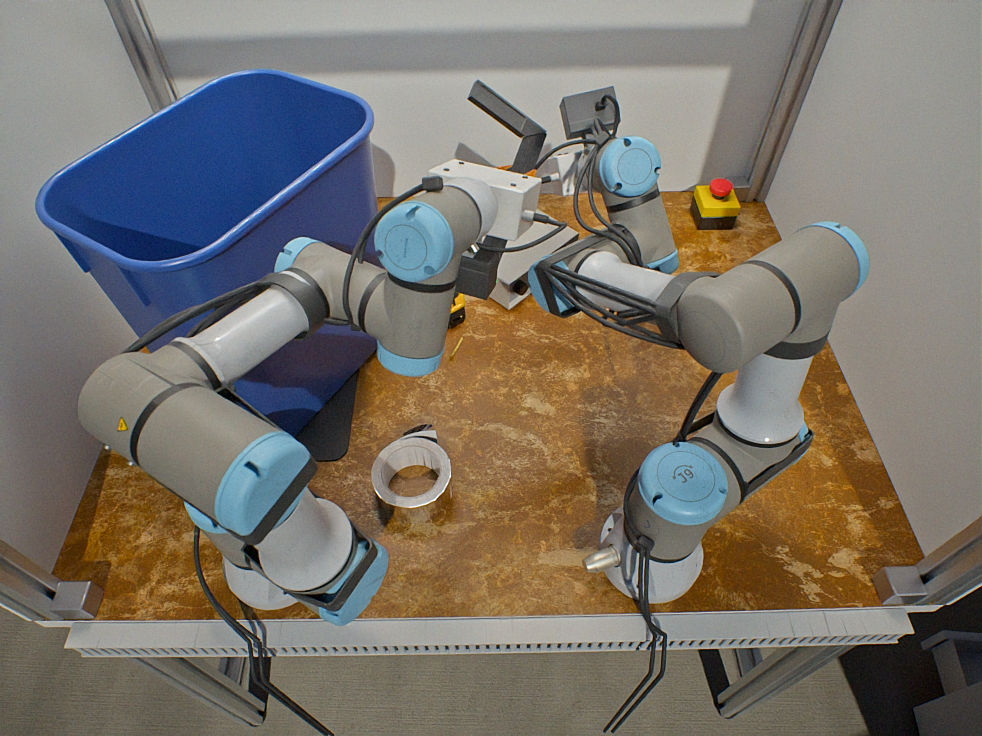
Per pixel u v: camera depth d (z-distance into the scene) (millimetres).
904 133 833
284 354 816
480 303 1103
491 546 832
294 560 557
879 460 900
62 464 845
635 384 990
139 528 854
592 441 928
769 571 804
